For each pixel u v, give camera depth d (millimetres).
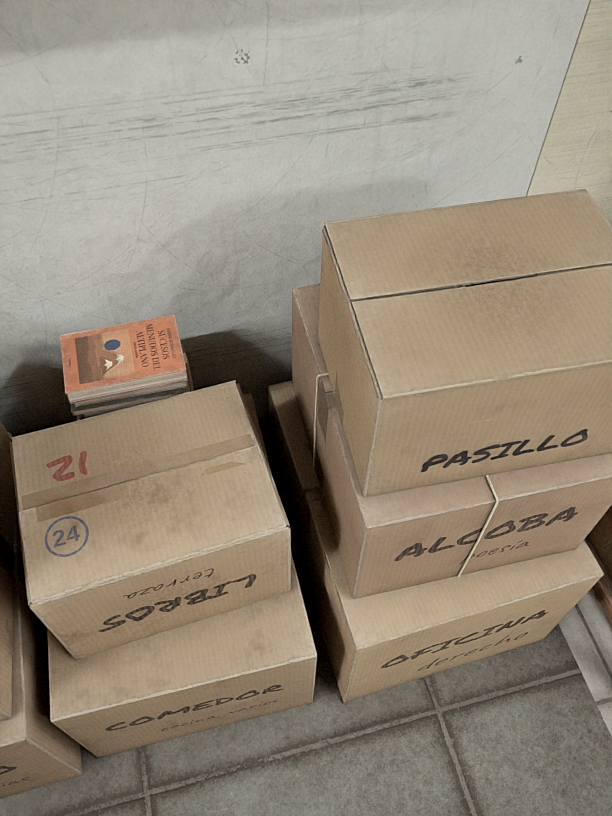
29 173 950
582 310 811
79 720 1060
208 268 1168
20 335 1180
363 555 968
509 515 974
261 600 1135
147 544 932
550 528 1051
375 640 1071
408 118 1034
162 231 1084
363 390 809
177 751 1290
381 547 959
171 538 938
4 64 831
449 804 1246
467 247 870
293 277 1235
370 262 852
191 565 947
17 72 842
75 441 1025
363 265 849
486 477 938
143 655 1084
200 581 999
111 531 940
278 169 1047
